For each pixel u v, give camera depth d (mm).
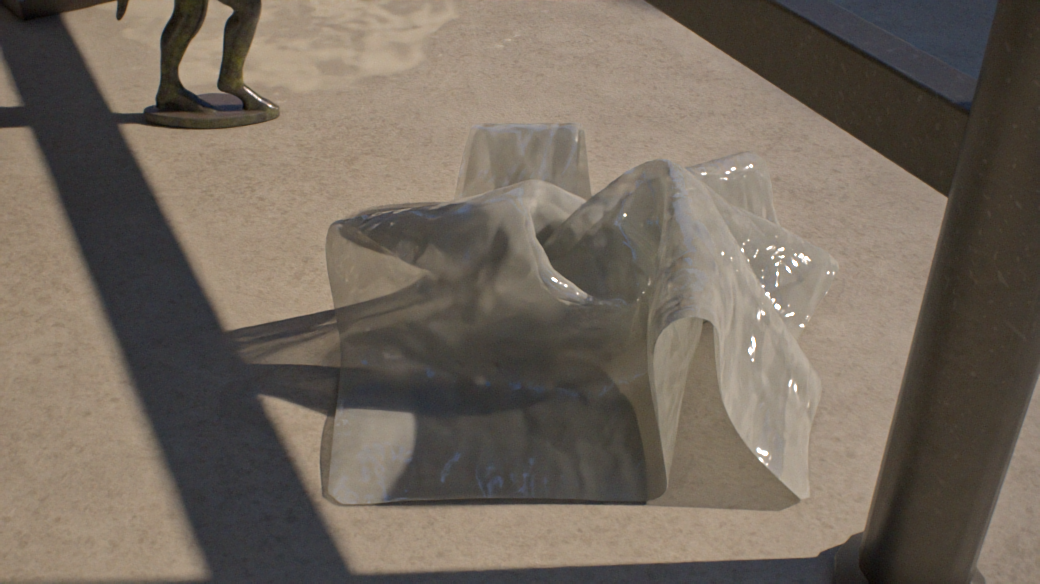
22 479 513
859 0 980
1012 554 491
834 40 421
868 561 457
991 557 489
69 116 784
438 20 926
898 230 692
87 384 565
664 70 862
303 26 911
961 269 378
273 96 814
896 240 684
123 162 736
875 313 625
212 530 491
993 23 352
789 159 758
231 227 679
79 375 570
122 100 804
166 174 725
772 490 518
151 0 946
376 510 503
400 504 506
